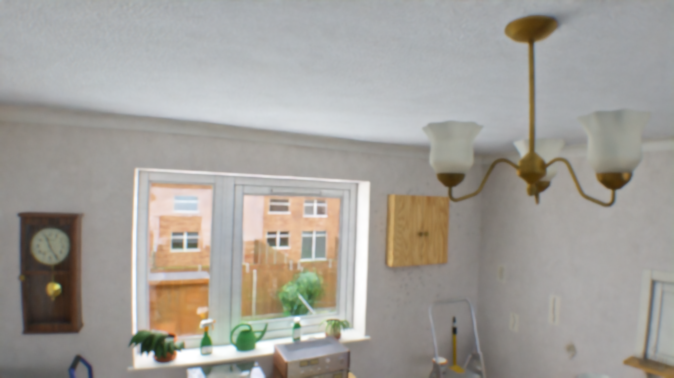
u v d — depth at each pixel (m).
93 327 1.934
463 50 0.990
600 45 0.875
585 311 2.362
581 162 2.448
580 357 2.361
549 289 2.632
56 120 1.841
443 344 3.103
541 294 2.691
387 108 1.677
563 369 2.469
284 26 0.888
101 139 1.959
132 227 2.039
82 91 1.471
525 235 2.853
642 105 1.360
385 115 1.820
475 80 1.236
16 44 0.928
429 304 3.026
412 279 2.944
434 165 0.818
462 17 0.804
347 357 2.253
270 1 0.767
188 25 0.881
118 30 0.895
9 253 1.739
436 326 3.064
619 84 1.149
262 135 2.367
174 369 2.135
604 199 2.290
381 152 2.793
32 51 0.995
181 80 1.338
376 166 2.783
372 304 2.774
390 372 2.855
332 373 2.213
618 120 0.600
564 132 2.023
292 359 2.101
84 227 1.921
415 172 2.952
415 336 2.963
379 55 1.056
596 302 2.297
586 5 0.697
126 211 2.024
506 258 3.012
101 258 1.961
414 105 1.606
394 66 1.140
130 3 0.759
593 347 2.285
